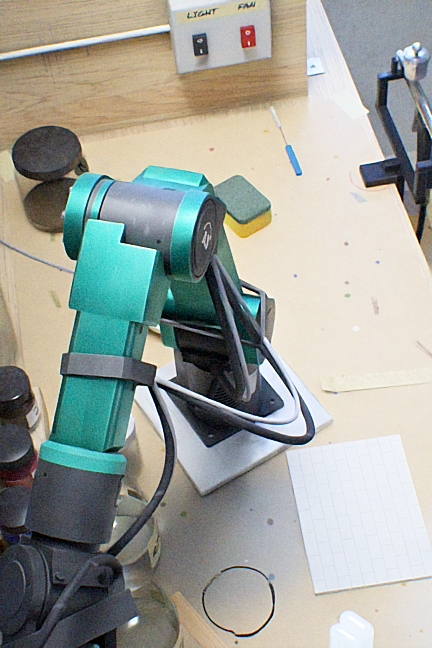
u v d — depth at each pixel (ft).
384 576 3.547
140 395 4.006
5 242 4.516
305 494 3.740
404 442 3.851
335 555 3.602
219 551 3.655
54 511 2.575
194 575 3.611
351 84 4.958
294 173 4.654
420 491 3.734
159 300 2.690
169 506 3.766
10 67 4.569
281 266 4.359
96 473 2.584
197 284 3.250
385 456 3.805
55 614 2.374
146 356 4.145
